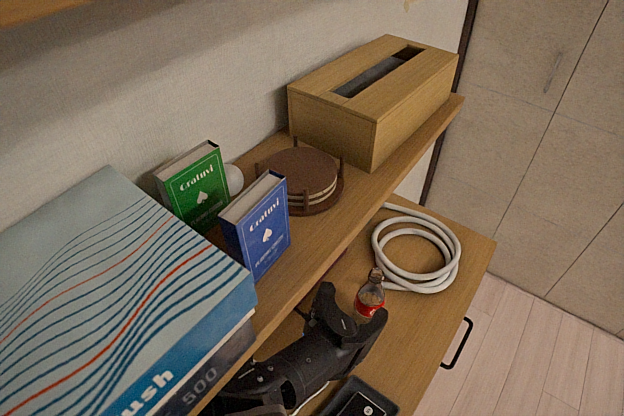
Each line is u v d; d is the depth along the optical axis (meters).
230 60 0.395
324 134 0.463
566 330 1.439
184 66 0.348
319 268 0.353
